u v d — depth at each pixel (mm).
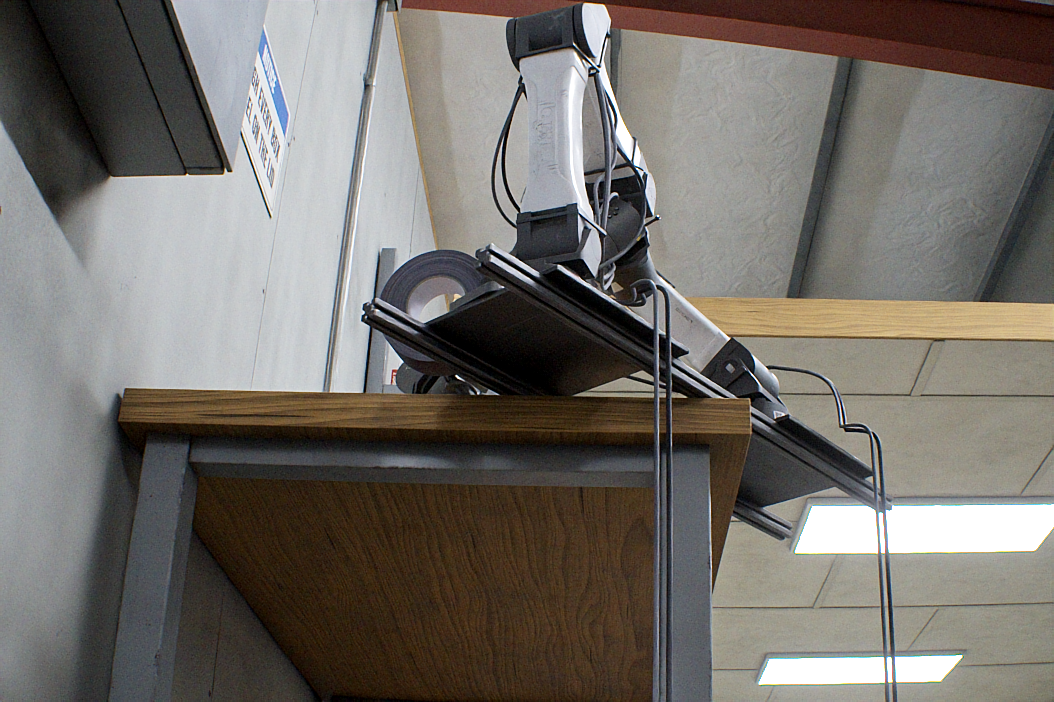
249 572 1768
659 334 1293
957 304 4434
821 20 5800
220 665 1760
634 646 2002
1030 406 4803
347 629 1978
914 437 5056
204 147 1296
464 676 2188
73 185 1243
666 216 8010
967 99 6684
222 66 1281
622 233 1588
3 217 1086
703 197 7776
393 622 1935
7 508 1099
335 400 1370
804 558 6239
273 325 2064
